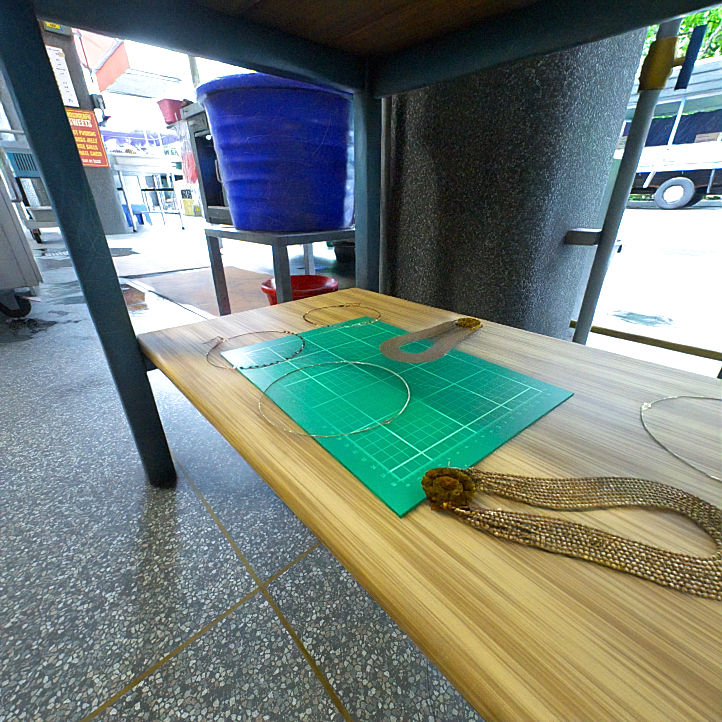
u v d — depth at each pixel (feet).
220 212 7.386
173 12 1.275
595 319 3.972
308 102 2.268
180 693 1.031
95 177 11.736
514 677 0.460
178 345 1.465
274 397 1.067
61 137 1.176
